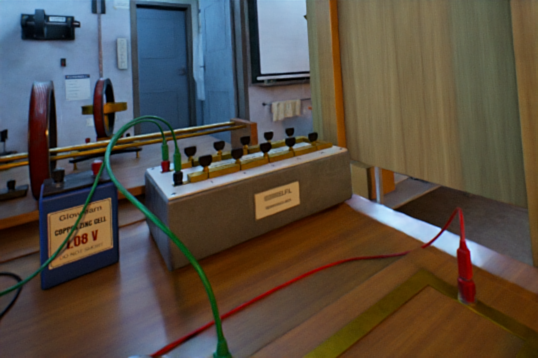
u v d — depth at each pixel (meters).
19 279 0.349
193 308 0.294
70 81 2.256
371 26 0.526
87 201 0.321
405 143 0.476
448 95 0.418
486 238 1.740
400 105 0.482
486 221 1.923
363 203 0.499
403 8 0.473
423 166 0.452
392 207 1.765
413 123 0.464
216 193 0.375
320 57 0.607
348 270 0.336
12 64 2.080
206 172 0.402
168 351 0.249
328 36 0.586
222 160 0.485
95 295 0.320
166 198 0.352
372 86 0.527
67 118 2.233
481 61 0.383
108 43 2.413
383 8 0.504
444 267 0.287
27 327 0.283
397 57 0.484
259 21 3.059
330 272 0.334
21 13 2.125
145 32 4.183
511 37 0.356
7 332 0.278
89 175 0.396
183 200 0.352
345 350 0.208
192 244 0.354
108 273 0.355
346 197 0.497
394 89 0.490
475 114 0.390
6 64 2.063
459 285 0.245
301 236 0.411
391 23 0.492
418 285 0.264
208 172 0.403
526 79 0.327
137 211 0.519
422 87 0.450
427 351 0.205
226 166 0.423
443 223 1.929
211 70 3.681
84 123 2.289
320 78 0.609
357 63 0.554
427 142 0.446
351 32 0.565
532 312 0.231
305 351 0.210
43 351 0.256
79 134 2.267
